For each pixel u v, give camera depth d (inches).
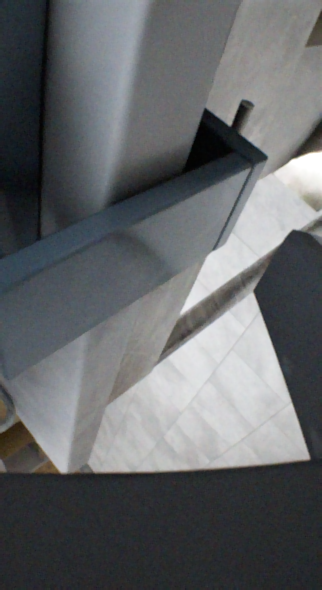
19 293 4.78
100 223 5.35
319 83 22.64
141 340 17.60
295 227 45.91
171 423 94.68
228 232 8.43
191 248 7.63
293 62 9.49
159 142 5.42
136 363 19.82
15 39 4.48
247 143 7.14
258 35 7.75
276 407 63.30
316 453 2.96
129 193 5.83
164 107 4.94
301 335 3.33
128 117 4.66
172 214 6.09
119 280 6.46
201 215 6.85
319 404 3.02
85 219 5.35
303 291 3.37
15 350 5.70
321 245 3.55
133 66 4.13
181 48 4.34
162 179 6.16
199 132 7.40
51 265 4.88
